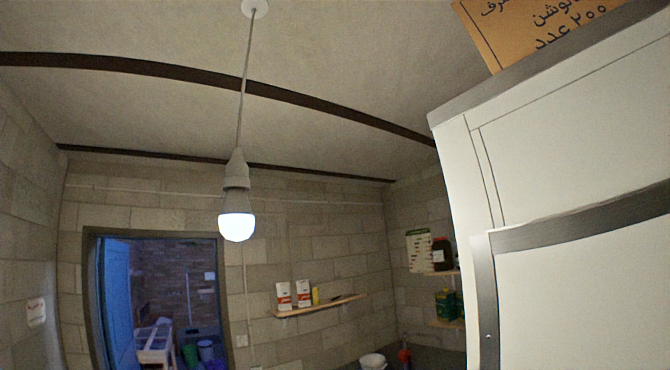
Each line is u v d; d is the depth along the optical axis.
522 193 0.307
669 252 0.078
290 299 1.555
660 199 0.093
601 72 0.184
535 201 0.288
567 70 0.233
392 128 1.286
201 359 3.083
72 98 0.594
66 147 0.865
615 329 0.113
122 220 1.165
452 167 0.424
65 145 0.847
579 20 0.223
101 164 1.146
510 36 0.351
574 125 0.234
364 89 0.950
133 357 1.410
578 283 0.167
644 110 0.134
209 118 1.002
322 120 1.164
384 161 1.827
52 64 0.399
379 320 2.078
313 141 1.380
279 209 1.853
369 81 0.901
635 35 0.120
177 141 1.142
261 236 1.705
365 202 2.402
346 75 0.856
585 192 0.220
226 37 0.603
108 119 0.805
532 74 0.284
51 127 0.680
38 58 0.343
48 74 0.429
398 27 0.638
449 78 0.889
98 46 0.455
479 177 0.375
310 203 2.034
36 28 0.264
